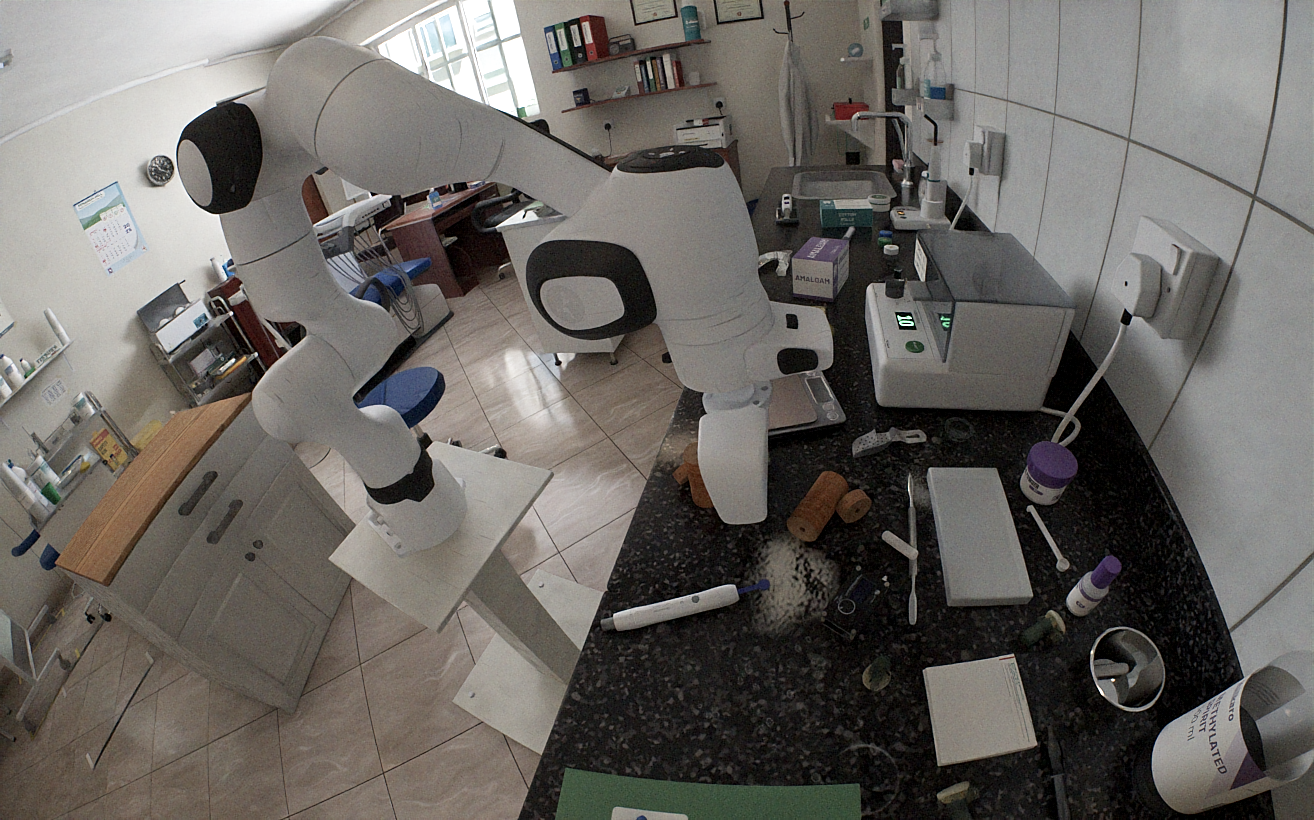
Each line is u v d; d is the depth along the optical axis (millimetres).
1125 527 350
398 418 647
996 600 328
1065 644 290
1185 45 197
